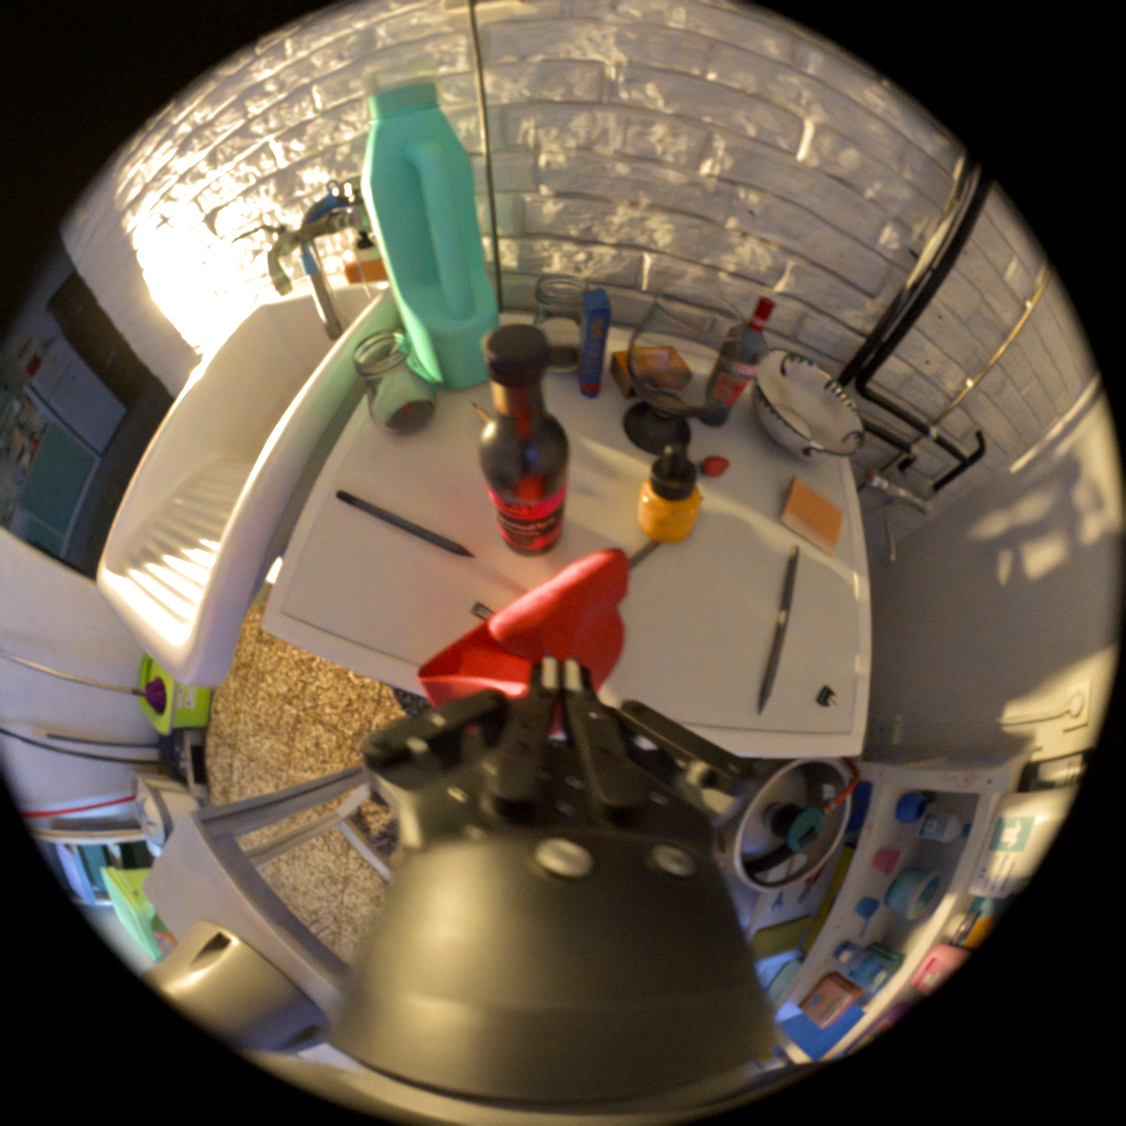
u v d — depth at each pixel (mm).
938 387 327
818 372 314
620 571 191
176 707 795
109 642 644
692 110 159
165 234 234
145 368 1948
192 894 142
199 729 943
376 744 89
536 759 88
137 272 287
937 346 269
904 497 531
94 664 547
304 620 278
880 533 778
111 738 556
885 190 121
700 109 154
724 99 127
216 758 919
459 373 338
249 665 1073
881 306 285
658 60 98
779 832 444
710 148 202
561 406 356
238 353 450
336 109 155
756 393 299
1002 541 339
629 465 329
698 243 342
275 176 238
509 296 504
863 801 577
